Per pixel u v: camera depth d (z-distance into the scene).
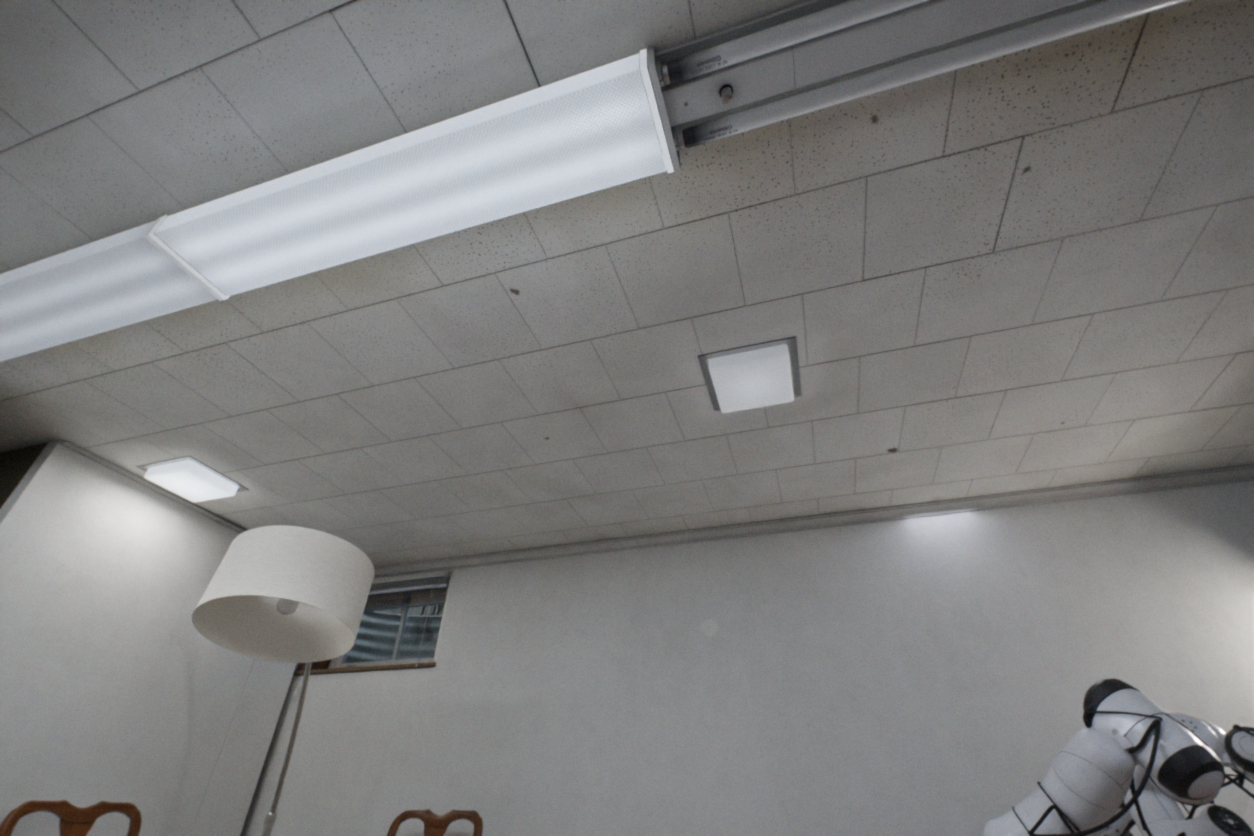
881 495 2.497
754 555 2.686
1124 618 2.119
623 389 1.911
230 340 1.743
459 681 2.787
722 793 2.198
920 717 2.140
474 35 1.052
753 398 1.869
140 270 1.434
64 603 2.150
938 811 1.976
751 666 2.420
